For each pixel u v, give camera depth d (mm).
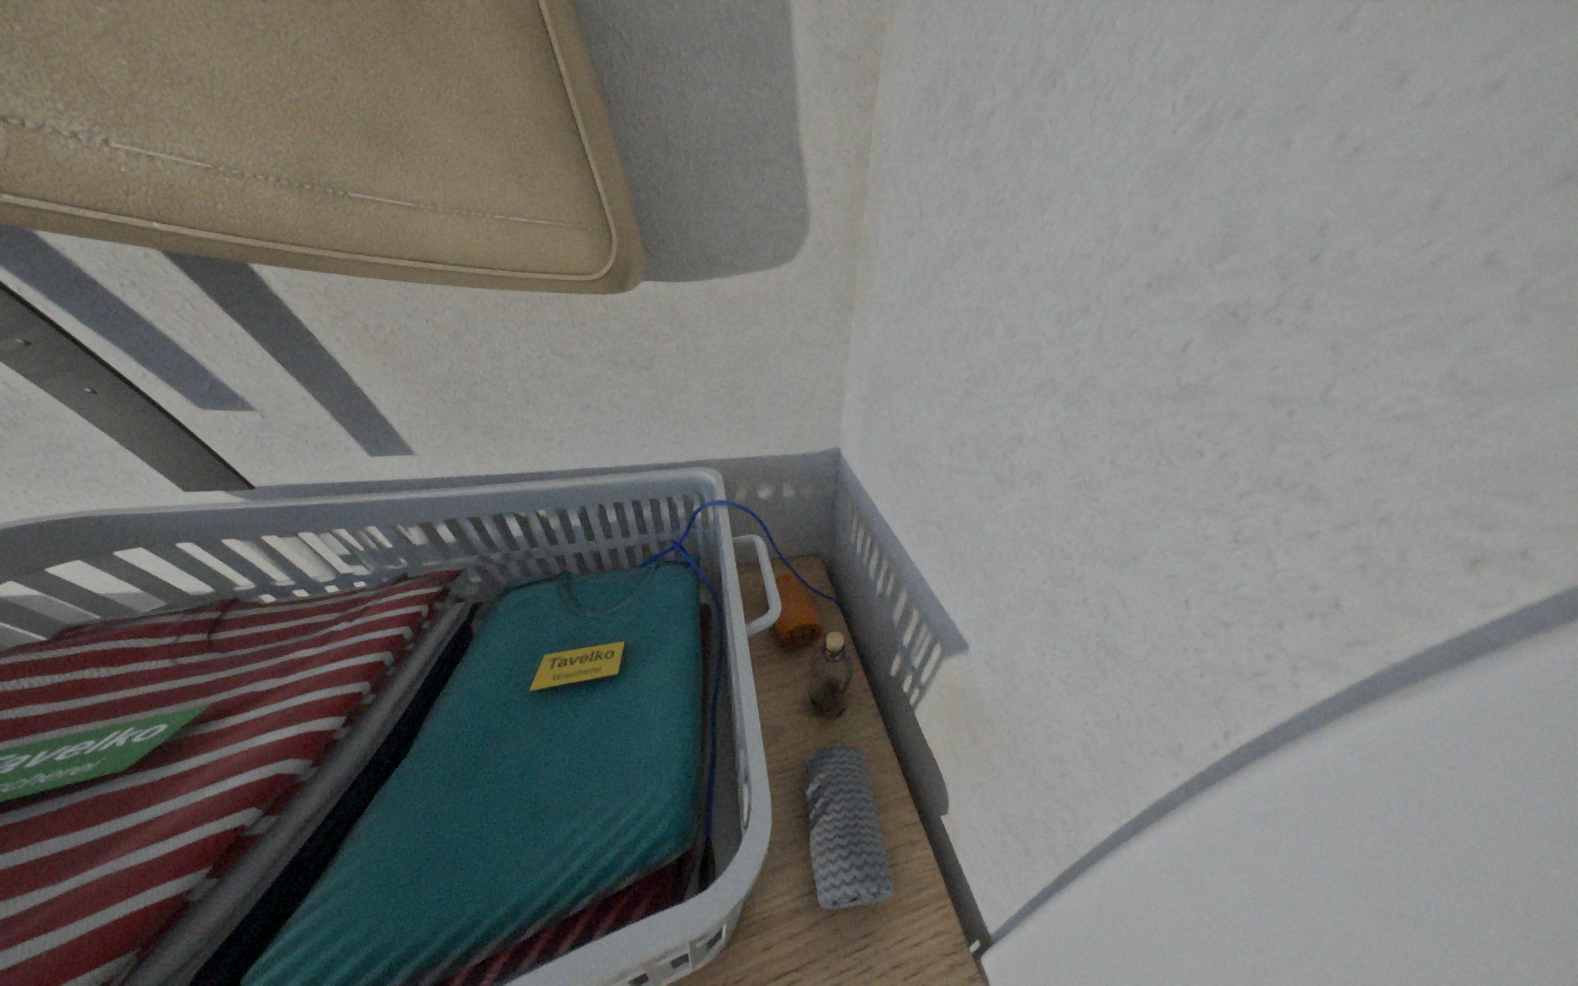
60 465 365
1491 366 90
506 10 199
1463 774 90
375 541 436
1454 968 98
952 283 231
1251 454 115
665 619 355
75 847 234
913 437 292
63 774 250
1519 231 88
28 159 204
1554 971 90
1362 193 101
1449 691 89
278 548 424
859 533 437
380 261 228
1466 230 92
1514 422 88
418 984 218
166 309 319
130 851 226
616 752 267
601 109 245
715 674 408
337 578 407
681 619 351
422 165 208
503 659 319
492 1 197
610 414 402
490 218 221
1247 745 126
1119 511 148
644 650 328
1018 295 185
